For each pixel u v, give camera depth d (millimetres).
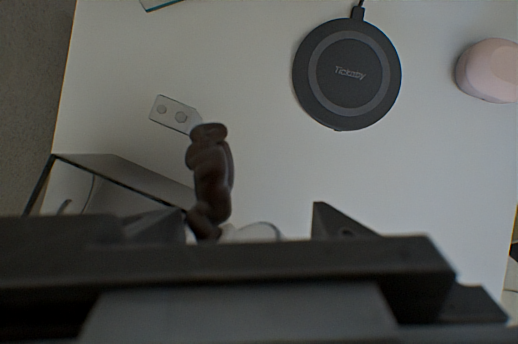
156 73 220
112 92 217
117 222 54
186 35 221
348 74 225
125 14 217
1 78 422
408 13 238
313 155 233
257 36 226
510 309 740
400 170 240
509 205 250
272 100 229
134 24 217
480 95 232
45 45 502
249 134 227
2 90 428
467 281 248
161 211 90
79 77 214
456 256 247
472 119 245
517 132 250
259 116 228
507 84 219
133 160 219
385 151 239
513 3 247
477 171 247
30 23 460
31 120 499
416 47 239
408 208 241
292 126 231
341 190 236
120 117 218
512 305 740
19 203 506
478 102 246
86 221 52
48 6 493
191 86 222
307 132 232
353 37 224
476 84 224
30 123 498
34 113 504
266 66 228
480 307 61
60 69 554
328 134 234
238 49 225
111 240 52
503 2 246
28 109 487
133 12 217
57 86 554
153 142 221
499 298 251
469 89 231
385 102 228
